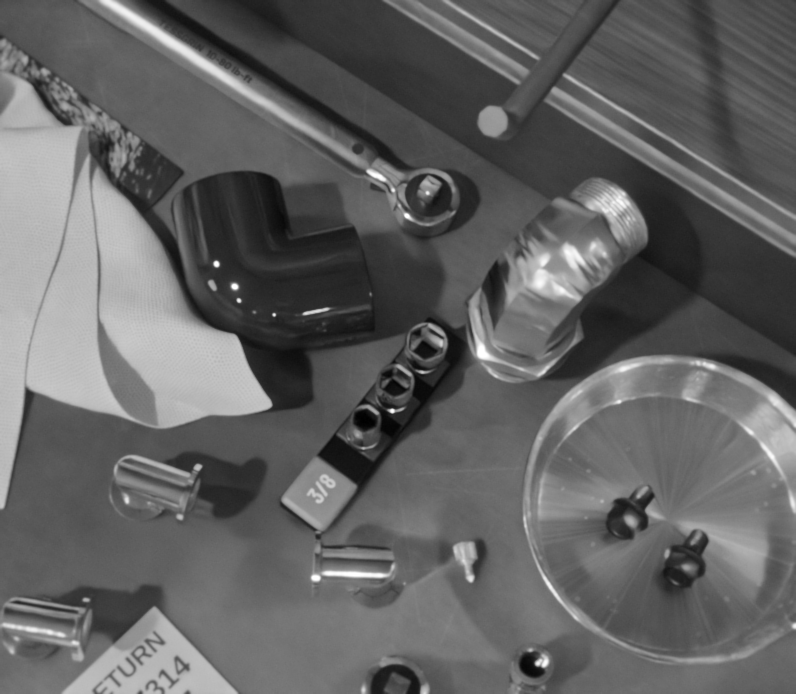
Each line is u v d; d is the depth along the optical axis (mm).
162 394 771
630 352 795
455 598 746
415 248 809
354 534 755
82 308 767
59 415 768
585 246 693
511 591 749
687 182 730
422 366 755
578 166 773
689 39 633
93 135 822
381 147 829
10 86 820
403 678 704
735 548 749
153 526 751
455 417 778
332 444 763
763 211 701
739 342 800
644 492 744
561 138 761
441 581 749
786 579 745
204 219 750
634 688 735
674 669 740
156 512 750
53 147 796
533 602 747
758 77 626
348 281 741
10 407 765
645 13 637
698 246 766
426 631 740
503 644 740
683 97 669
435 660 735
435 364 755
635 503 732
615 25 657
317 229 763
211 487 759
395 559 712
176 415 768
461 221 816
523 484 724
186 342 745
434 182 791
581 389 744
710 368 752
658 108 688
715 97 655
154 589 741
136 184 813
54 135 797
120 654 728
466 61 756
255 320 741
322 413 775
